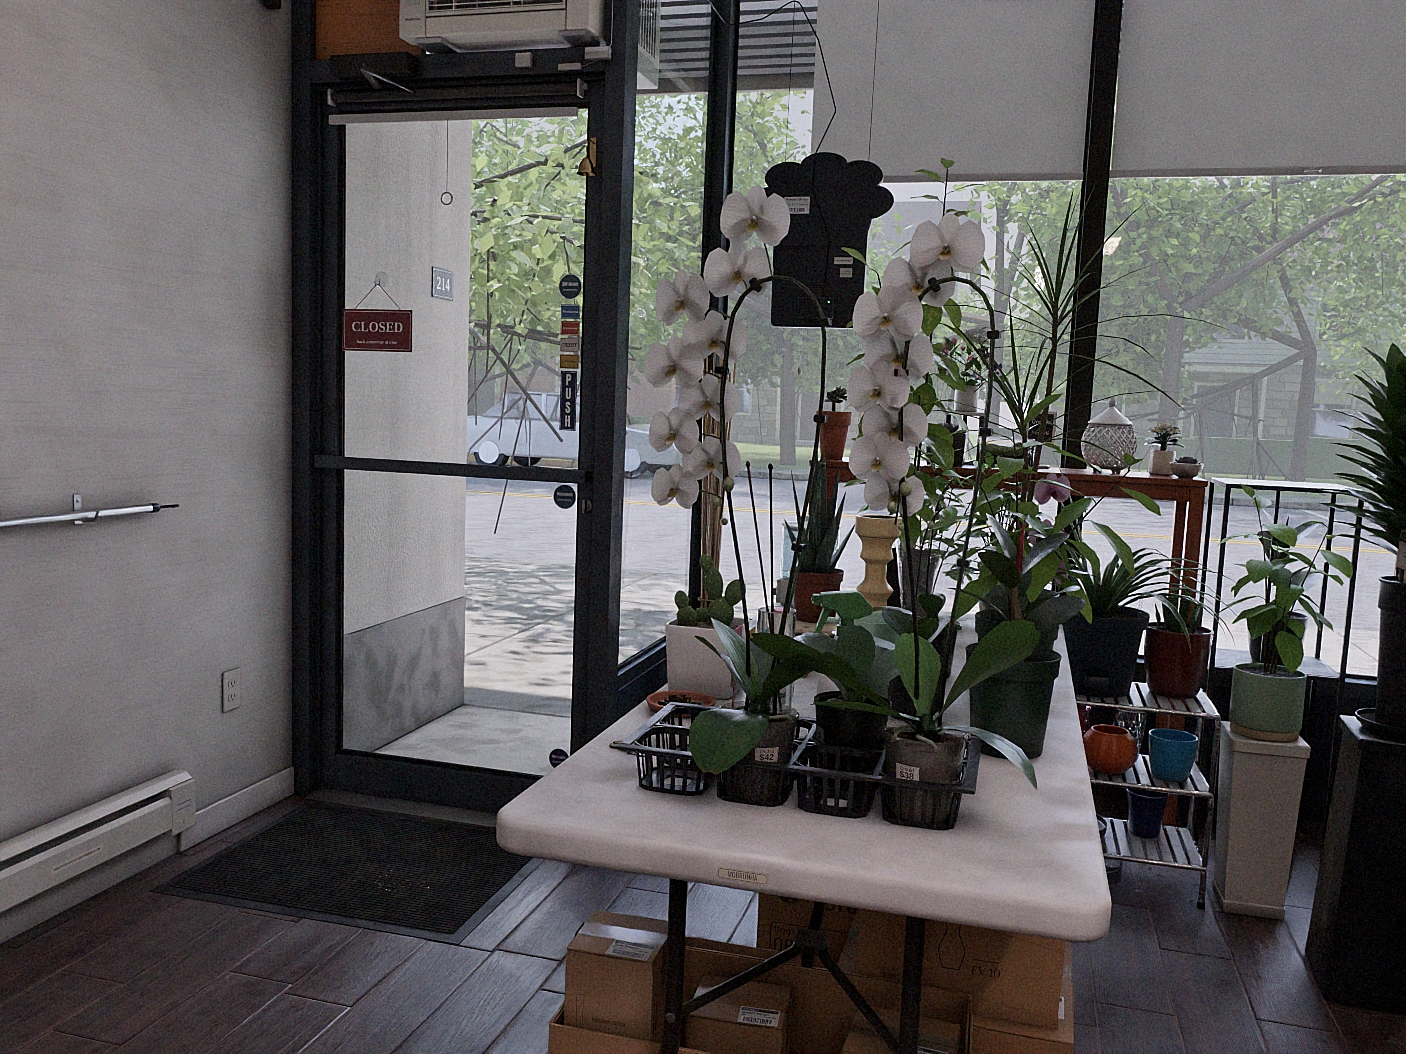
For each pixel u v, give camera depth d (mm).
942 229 1440
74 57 2604
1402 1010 2504
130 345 2825
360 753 3587
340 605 3554
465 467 3311
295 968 2517
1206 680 3745
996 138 3783
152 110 2842
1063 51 3701
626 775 1637
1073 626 3067
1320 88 3511
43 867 2581
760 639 1507
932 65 3816
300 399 3450
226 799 3278
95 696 2794
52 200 2573
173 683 3053
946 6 3786
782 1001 1808
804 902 2503
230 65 3102
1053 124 3730
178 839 3110
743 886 1371
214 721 3222
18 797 2595
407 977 2498
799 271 3912
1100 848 1439
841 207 3852
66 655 2699
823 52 3909
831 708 1606
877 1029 1517
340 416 3489
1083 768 1755
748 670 1583
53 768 2685
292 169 3381
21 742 2593
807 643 1754
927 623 1942
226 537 3218
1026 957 1842
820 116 3933
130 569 2876
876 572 2451
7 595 2530
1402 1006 2504
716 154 4021
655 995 1667
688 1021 1763
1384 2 3442
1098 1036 2375
